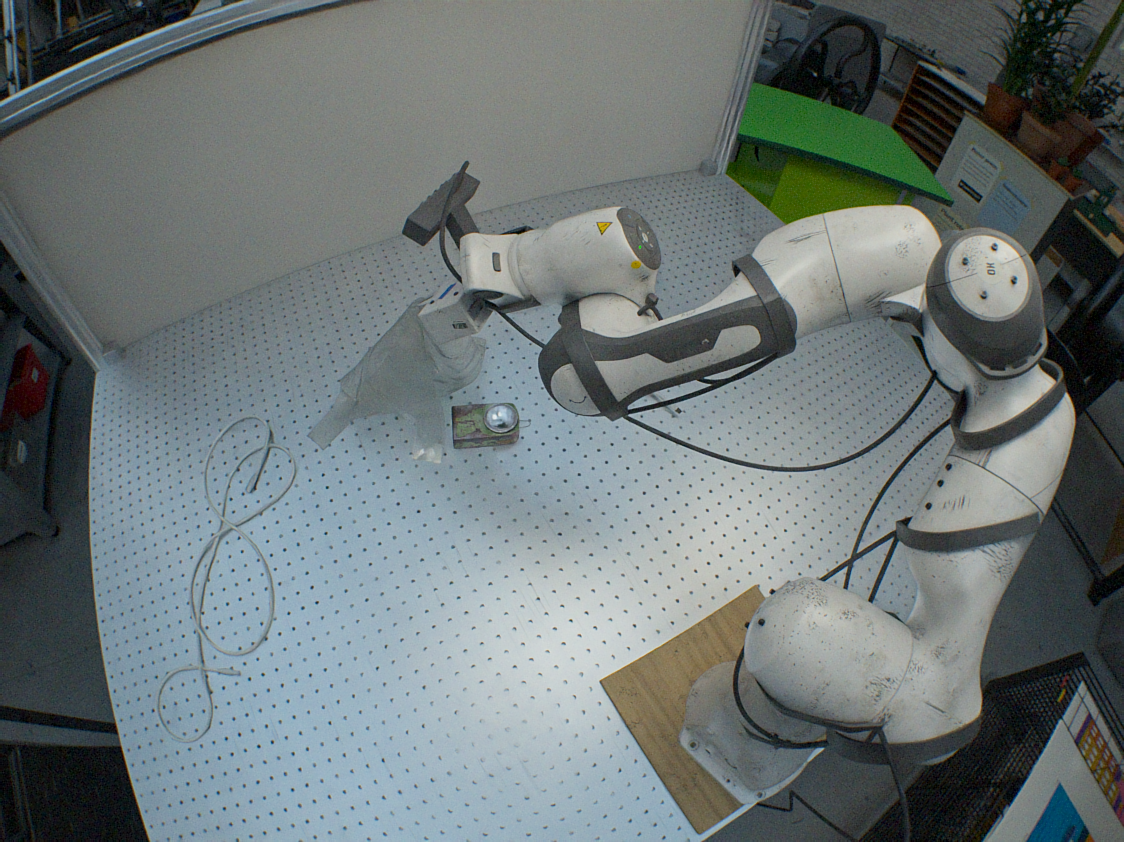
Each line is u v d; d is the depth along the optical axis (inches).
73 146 20.85
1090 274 119.39
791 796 21.35
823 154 60.86
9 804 21.44
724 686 22.37
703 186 54.69
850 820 45.20
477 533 30.21
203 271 35.51
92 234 26.29
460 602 27.73
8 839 19.15
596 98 42.87
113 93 20.42
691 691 25.28
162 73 21.80
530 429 34.61
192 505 28.43
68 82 17.15
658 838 20.73
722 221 50.88
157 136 24.86
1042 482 10.93
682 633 27.37
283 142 31.67
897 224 15.03
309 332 37.59
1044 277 92.64
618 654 26.87
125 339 34.55
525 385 36.57
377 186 39.58
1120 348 58.31
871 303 16.39
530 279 21.45
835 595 14.19
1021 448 11.35
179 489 28.88
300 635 25.21
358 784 20.91
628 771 23.01
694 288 44.13
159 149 25.67
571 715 24.68
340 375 35.58
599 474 33.21
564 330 20.16
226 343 36.28
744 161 85.07
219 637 24.07
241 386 34.15
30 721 24.98
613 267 19.87
